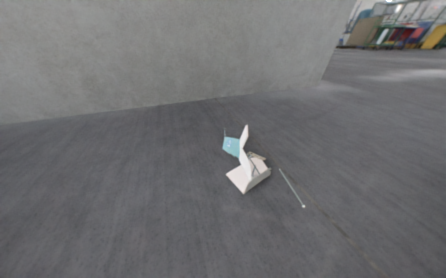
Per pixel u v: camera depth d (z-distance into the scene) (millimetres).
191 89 846
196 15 648
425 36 6658
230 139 532
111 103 745
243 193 349
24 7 480
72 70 616
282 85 1066
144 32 622
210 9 653
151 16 600
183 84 813
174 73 762
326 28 909
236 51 804
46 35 533
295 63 988
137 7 570
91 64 626
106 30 579
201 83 845
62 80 625
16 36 511
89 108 724
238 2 673
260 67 915
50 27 525
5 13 475
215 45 749
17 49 529
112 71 666
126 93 741
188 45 707
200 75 815
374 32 6766
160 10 598
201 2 627
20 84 587
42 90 622
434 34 6152
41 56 561
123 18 575
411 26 5225
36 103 641
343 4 853
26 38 521
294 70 1021
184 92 843
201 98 903
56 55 573
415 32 5558
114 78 685
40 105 650
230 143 511
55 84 625
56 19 519
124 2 550
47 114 679
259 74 943
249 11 710
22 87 595
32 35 522
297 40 891
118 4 548
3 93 586
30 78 587
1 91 581
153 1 575
